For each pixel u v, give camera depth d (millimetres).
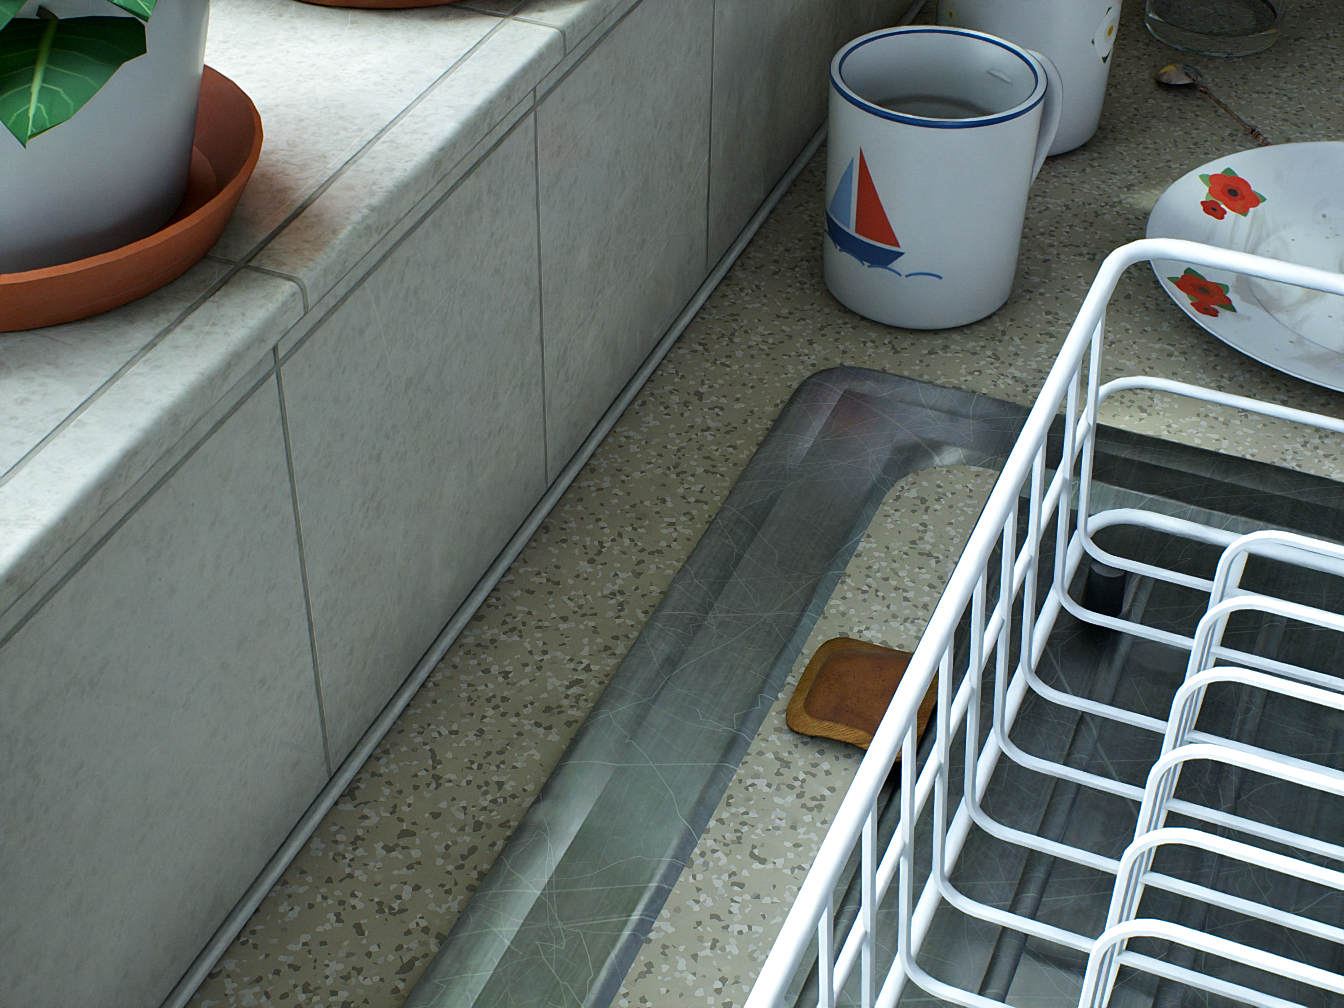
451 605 674
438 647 665
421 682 654
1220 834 614
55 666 465
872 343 812
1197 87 973
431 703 651
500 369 663
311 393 547
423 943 577
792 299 836
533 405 697
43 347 482
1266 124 956
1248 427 771
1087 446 654
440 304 608
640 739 637
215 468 510
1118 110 966
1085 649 680
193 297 499
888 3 999
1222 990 541
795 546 710
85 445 453
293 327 529
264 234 522
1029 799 627
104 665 484
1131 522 695
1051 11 878
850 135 780
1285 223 869
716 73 788
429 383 615
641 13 700
